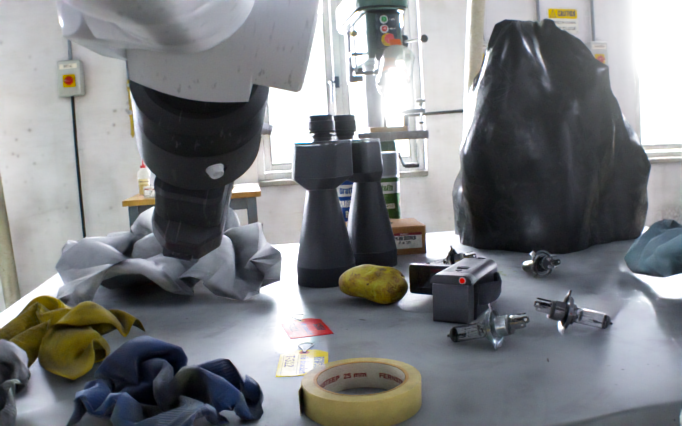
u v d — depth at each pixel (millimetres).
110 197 3207
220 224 474
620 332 664
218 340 739
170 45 238
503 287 907
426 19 3315
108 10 154
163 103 362
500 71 1141
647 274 893
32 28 3044
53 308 743
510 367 592
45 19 3047
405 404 493
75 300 877
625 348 613
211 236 469
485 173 1183
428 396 540
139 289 1038
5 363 569
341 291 950
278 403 546
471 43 3011
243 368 640
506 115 1146
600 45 3379
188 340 744
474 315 755
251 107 376
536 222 1141
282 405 541
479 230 1219
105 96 3140
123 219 3230
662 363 563
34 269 3196
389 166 1351
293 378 605
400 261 1152
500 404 511
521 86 1140
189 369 524
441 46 3344
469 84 3091
